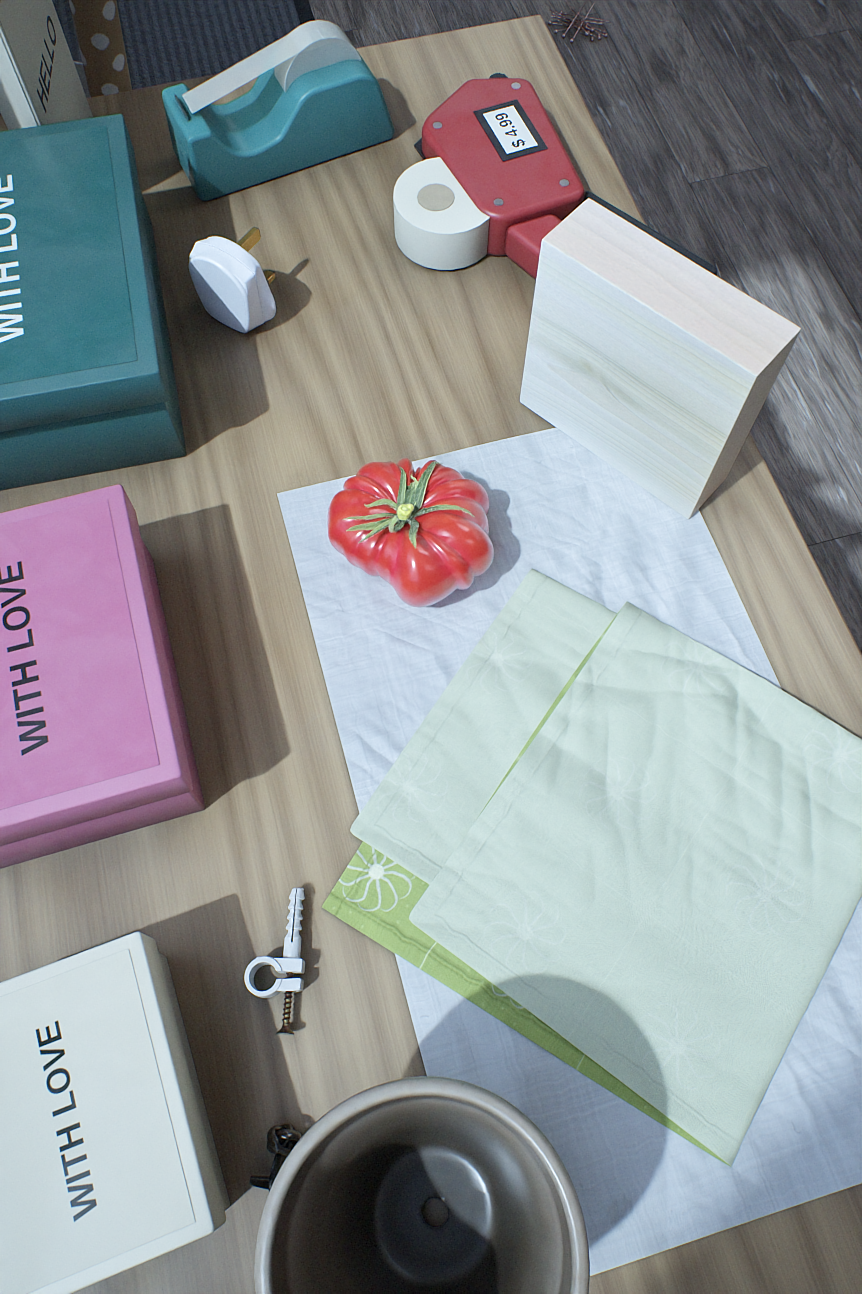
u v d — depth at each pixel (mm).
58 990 405
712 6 1914
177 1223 371
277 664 524
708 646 527
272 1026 451
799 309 1604
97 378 502
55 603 460
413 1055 446
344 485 534
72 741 433
